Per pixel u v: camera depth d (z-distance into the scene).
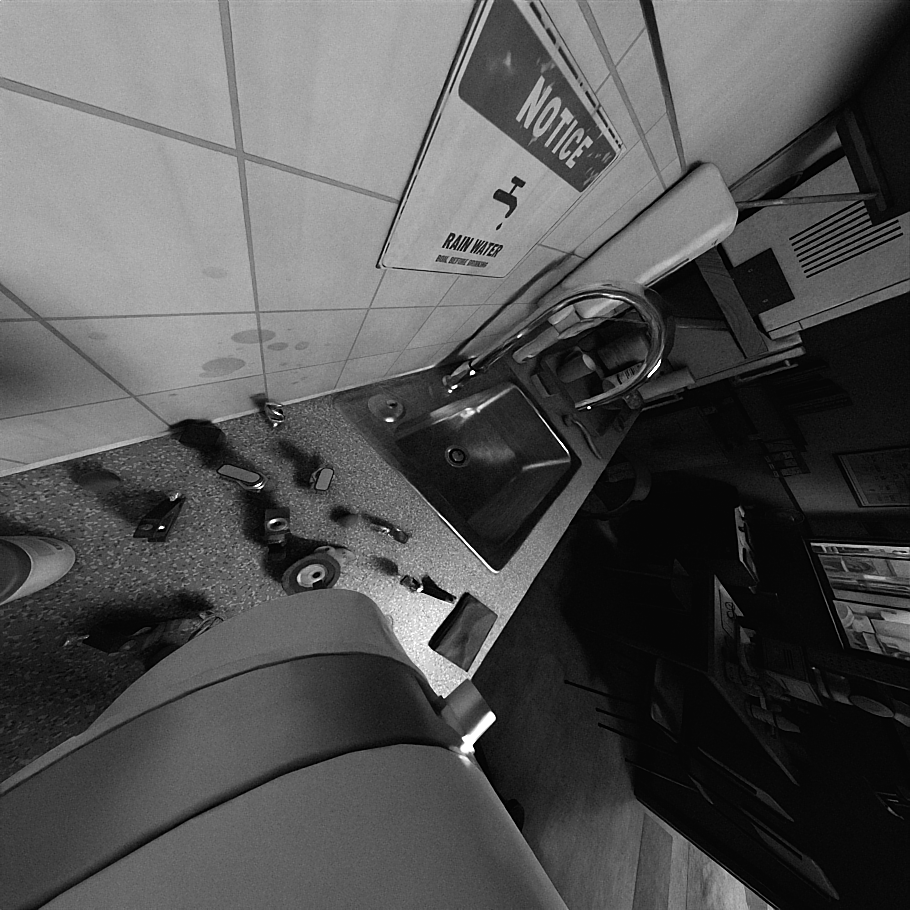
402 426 0.482
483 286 0.309
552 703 1.501
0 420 0.166
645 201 0.302
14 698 0.188
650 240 0.328
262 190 0.117
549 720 1.454
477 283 0.295
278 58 0.086
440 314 0.325
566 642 1.712
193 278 0.139
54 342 0.136
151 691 0.055
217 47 0.078
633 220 0.329
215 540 0.274
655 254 0.333
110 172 0.091
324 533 0.333
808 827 1.295
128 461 0.256
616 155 0.203
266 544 0.297
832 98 0.296
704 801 1.499
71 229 0.100
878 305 1.758
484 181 0.167
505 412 0.780
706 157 0.286
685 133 0.231
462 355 0.573
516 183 0.181
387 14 0.088
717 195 0.280
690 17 0.141
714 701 1.850
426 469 0.649
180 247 0.123
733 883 1.926
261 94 0.091
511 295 0.378
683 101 0.195
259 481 0.260
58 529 0.221
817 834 1.270
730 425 2.654
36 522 0.216
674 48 0.153
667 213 0.306
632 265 0.351
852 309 0.547
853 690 1.207
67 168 0.086
